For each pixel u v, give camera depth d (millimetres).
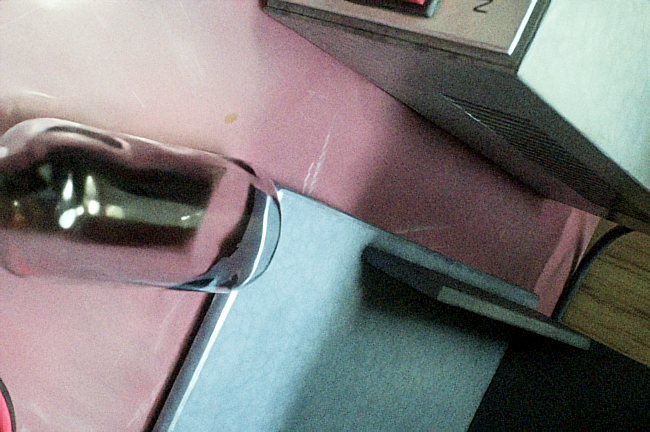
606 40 181
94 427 242
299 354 277
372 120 278
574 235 415
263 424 278
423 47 181
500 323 369
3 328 209
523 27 164
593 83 184
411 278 264
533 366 370
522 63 162
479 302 274
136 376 246
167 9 209
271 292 257
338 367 296
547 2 162
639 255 413
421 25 182
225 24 223
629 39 188
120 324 235
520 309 324
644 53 196
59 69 195
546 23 162
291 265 258
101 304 228
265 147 249
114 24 200
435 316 329
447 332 340
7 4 181
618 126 200
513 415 370
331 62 255
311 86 253
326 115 262
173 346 252
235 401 263
